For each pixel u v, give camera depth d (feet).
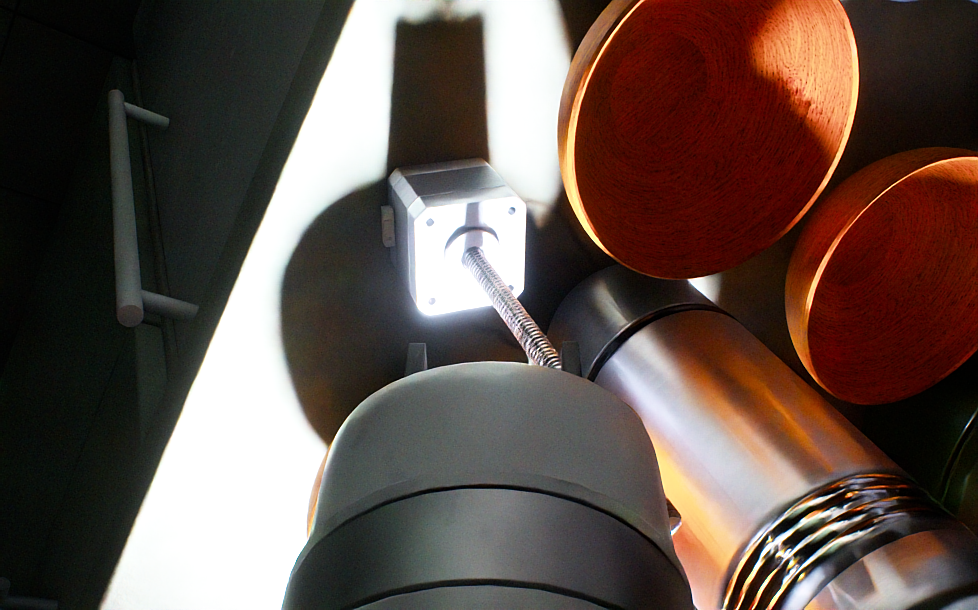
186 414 1.285
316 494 1.209
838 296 1.555
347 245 1.252
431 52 1.171
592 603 0.474
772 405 1.051
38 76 3.746
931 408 1.618
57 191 3.969
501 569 0.476
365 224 1.247
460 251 1.152
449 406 0.647
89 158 3.279
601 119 1.254
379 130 1.194
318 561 0.533
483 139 1.249
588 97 1.216
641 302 1.260
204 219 1.794
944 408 1.596
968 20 1.430
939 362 1.525
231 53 1.980
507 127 1.252
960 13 1.419
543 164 1.296
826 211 1.345
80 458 1.979
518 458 0.603
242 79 1.833
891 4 1.370
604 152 1.267
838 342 1.542
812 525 0.914
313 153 1.179
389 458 0.621
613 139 1.276
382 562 0.494
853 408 1.747
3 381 3.770
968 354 1.510
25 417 2.905
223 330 1.247
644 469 0.649
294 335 1.286
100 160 3.007
